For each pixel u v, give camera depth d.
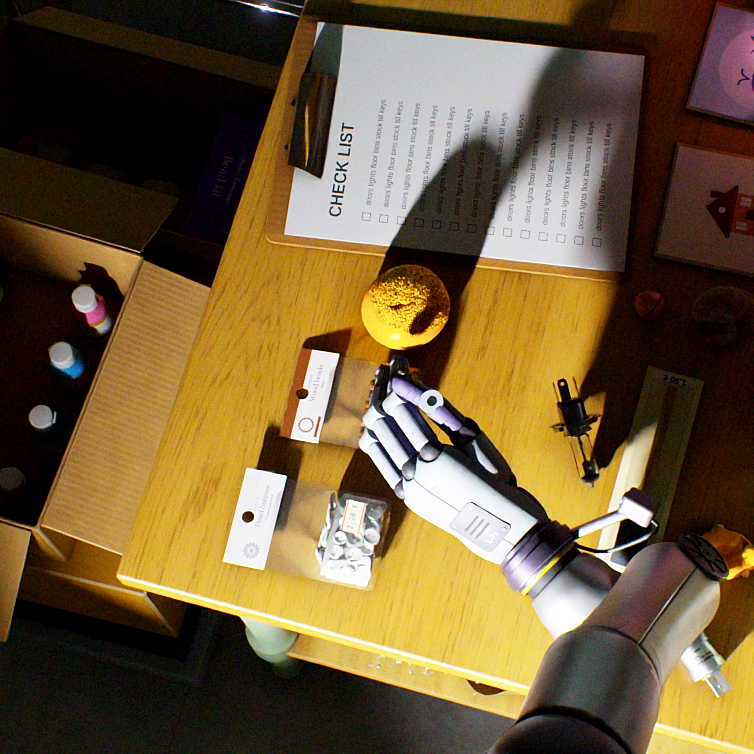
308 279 1.428
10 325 1.810
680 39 1.496
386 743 2.086
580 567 1.251
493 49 1.491
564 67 1.484
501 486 1.261
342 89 1.481
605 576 1.251
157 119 2.134
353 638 1.328
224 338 1.412
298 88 1.474
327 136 1.465
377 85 1.482
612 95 1.474
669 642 1.101
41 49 2.043
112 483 1.615
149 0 2.434
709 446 1.374
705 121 1.469
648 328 1.408
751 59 1.484
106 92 2.103
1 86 2.035
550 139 1.461
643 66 1.483
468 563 1.346
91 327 1.755
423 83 1.482
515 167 1.453
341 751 2.084
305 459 1.376
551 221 1.436
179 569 1.348
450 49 1.492
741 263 1.422
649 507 1.229
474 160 1.456
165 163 2.086
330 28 1.501
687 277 1.422
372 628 1.330
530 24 1.504
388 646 1.325
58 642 1.969
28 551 1.729
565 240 1.430
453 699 1.852
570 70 1.483
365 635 1.328
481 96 1.476
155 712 2.104
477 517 1.263
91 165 2.089
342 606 1.336
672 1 1.508
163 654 1.958
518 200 1.443
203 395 1.396
